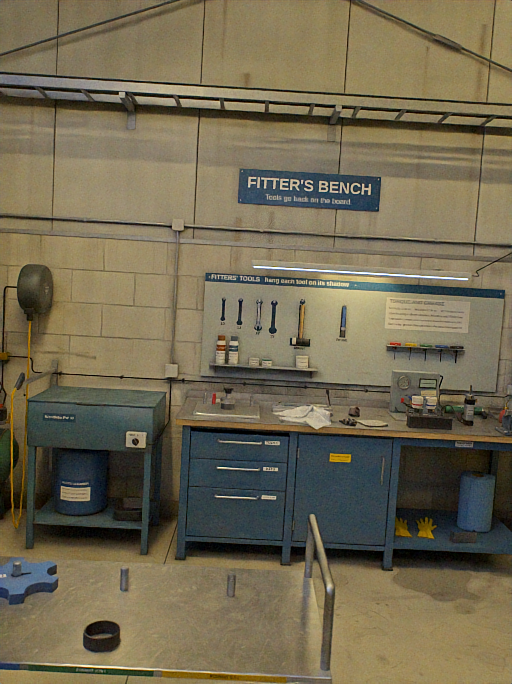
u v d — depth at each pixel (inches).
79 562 82.61
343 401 183.57
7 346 182.08
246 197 178.82
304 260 180.82
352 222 180.02
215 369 182.43
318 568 158.01
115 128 177.04
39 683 107.51
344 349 182.32
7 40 174.66
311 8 174.77
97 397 163.10
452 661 121.10
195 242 179.89
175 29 174.88
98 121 176.83
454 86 177.02
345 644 124.78
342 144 178.09
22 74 174.36
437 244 180.82
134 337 182.24
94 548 162.02
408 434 155.24
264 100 164.04
